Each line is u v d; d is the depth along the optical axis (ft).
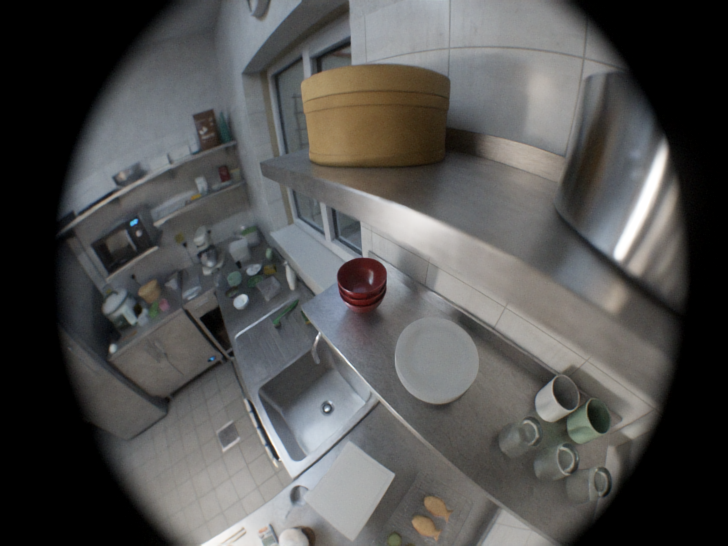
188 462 3.542
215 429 4.467
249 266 5.475
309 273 3.693
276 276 5.118
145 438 3.577
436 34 0.725
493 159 0.857
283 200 4.767
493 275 0.313
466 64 0.725
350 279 1.633
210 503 2.916
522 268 0.268
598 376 0.763
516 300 0.295
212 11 2.283
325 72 0.503
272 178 0.930
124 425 3.083
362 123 0.579
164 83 2.947
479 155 0.902
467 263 0.345
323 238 4.262
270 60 2.525
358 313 1.642
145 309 3.985
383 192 0.472
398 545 1.381
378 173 0.604
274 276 4.785
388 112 0.555
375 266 1.628
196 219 5.391
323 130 0.641
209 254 4.985
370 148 0.625
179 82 3.238
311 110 0.623
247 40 2.046
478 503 1.662
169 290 4.760
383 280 1.520
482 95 0.760
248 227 6.688
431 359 1.216
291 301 4.477
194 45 2.960
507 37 0.525
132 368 3.382
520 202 0.448
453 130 0.937
